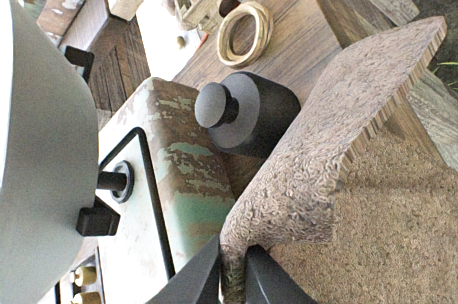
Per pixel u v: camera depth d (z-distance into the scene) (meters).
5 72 0.303
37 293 0.204
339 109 0.115
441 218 0.183
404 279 0.162
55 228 0.191
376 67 0.124
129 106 0.328
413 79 0.110
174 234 0.260
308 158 0.101
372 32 0.566
